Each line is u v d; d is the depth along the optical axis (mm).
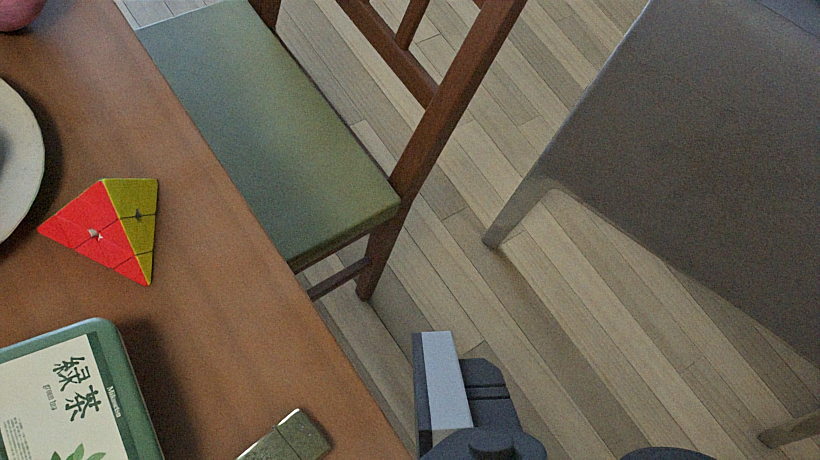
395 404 1255
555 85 1705
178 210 574
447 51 1676
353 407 532
